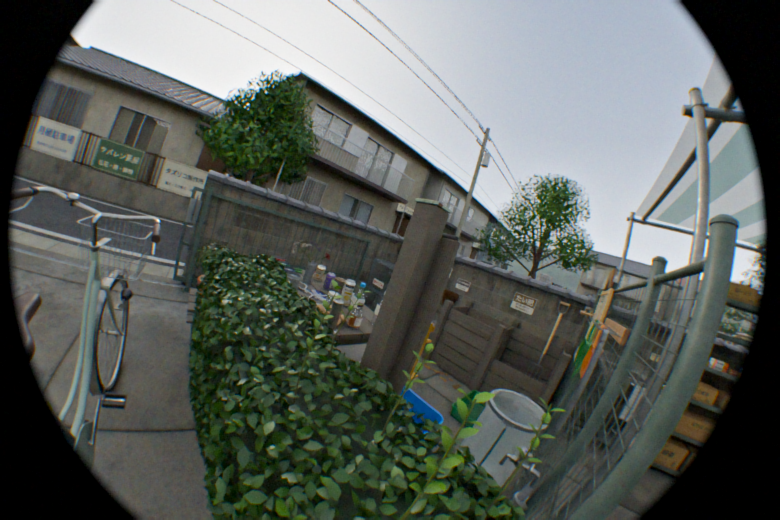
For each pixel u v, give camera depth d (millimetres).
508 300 2753
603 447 1244
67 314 786
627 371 439
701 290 186
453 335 2542
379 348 756
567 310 2204
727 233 156
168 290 1845
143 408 691
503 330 2078
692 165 730
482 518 161
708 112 377
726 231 157
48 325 608
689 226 1322
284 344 503
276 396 291
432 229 749
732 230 149
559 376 1579
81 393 366
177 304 1722
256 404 275
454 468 239
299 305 628
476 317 2893
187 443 674
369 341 797
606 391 469
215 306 517
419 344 754
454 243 754
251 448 256
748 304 657
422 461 260
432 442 294
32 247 910
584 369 700
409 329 797
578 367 859
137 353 974
